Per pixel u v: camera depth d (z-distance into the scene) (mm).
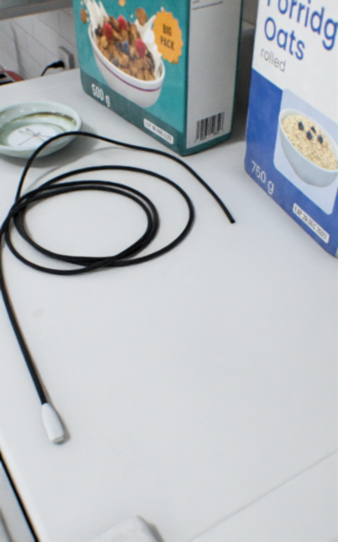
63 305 401
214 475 307
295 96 424
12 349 372
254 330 383
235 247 448
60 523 288
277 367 360
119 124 596
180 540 281
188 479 305
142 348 372
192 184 513
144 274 425
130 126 593
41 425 330
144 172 524
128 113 591
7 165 538
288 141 448
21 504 328
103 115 611
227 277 422
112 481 304
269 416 334
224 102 539
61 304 402
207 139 552
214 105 533
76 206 489
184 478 305
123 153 553
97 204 491
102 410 337
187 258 438
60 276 423
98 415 334
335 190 411
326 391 347
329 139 401
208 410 337
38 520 289
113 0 533
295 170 450
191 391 347
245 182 515
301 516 290
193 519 289
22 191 506
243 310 397
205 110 530
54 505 295
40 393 339
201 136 545
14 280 420
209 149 558
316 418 333
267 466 310
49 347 373
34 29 1747
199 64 496
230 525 287
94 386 350
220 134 559
